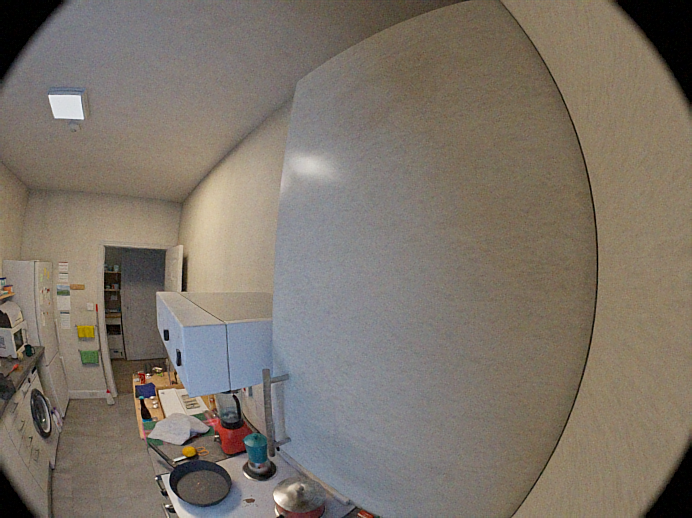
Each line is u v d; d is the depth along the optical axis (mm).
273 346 374
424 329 206
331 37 577
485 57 147
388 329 232
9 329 524
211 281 1544
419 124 209
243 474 730
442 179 196
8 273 663
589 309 109
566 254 124
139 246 2329
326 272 294
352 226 268
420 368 206
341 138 284
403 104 220
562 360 121
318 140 315
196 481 599
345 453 262
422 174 209
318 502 558
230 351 354
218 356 338
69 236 1578
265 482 709
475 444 159
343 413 268
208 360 325
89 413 1396
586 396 87
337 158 287
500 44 130
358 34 557
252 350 384
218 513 480
